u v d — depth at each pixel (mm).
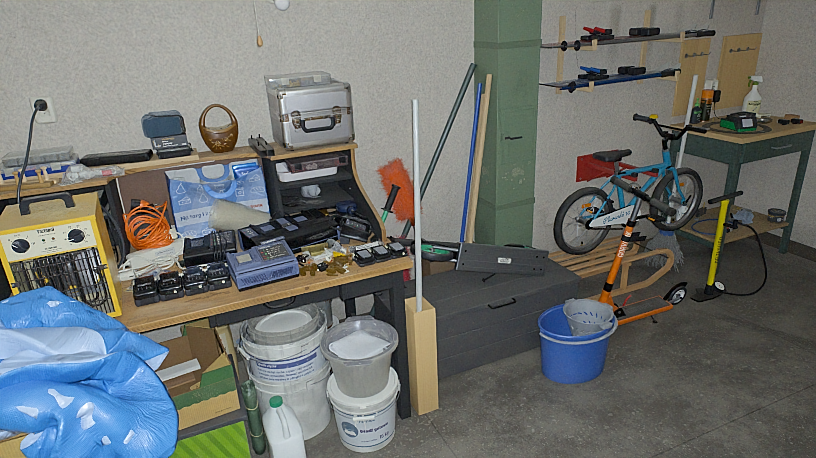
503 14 2526
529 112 2744
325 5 2406
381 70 2604
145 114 2193
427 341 2252
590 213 3458
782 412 2287
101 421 1324
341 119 2332
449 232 3066
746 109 3618
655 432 2213
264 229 2166
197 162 2272
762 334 2808
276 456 1997
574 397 2428
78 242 1629
